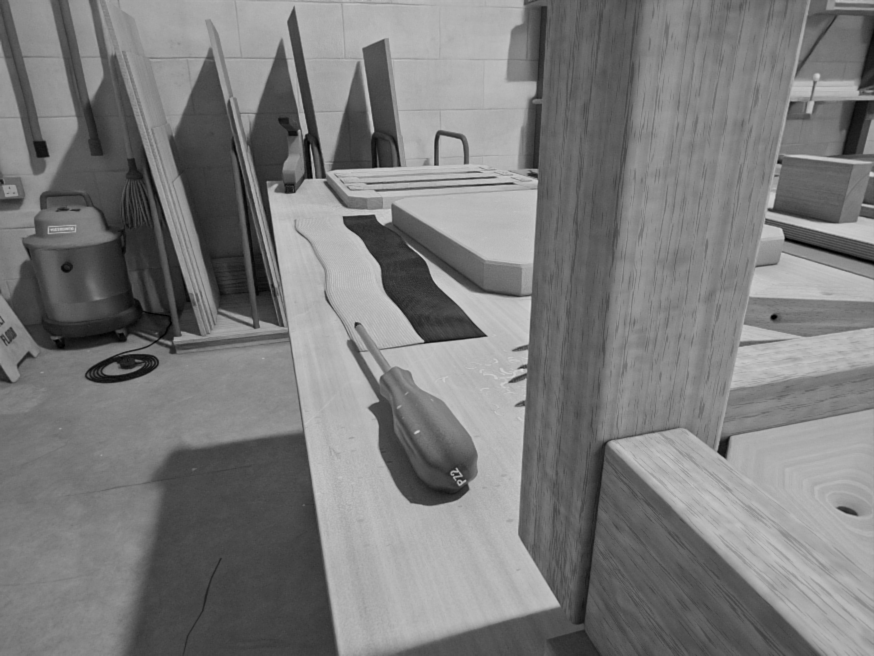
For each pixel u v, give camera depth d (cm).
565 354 14.1
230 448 172.9
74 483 158.0
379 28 264.4
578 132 12.4
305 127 270.9
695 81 10.8
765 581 9.5
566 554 15.4
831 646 8.4
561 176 13.3
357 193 95.3
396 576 22.2
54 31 232.3
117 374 219.7
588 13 11.5
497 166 303.5
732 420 16.3
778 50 11.1
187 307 268.3
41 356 235.7
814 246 68.2
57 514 146.3
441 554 23.2
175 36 244.1
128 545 136.0
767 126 11.6
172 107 253.1
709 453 12.9
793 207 75.4
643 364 13.0
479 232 62.4
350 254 66.2
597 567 14.4
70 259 226.3
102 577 127.0
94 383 213.0
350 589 21.6
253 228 280.9
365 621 20.3
